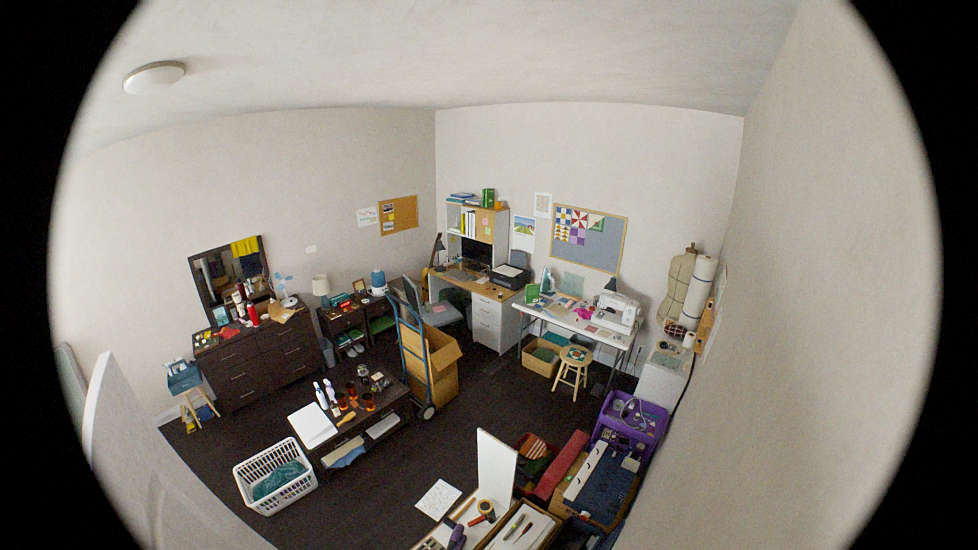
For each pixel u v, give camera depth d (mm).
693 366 1768
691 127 2088
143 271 1610
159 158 1519
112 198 1212
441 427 2515
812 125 379
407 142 3617
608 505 1382
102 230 1177
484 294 3290
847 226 241
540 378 3146
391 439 2344
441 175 4080
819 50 271
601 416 1773
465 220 3644
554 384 2930
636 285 2859
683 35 751
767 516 205
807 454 195
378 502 1789
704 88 1339
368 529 1578
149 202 1546
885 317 132
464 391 2949
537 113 2934
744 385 557
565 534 1563
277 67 1080
